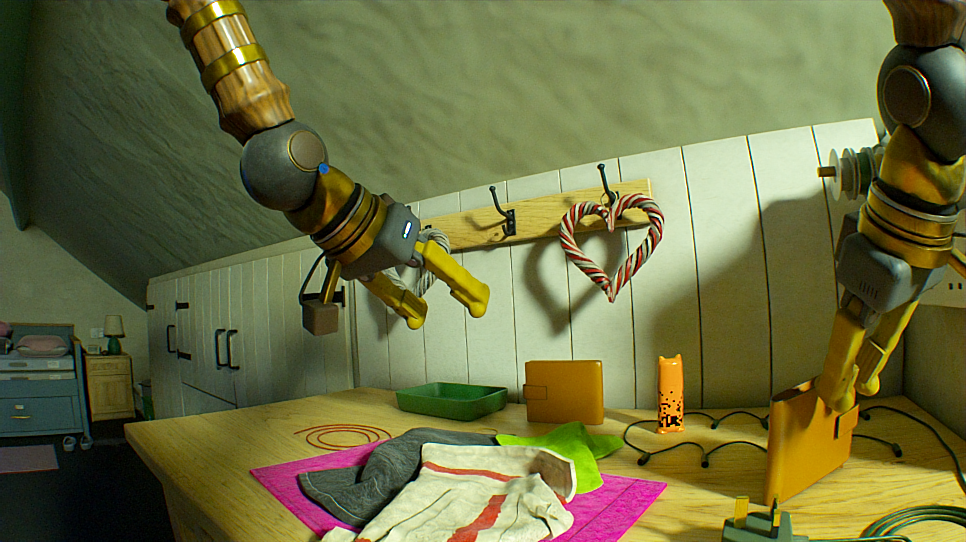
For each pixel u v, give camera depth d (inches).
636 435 19.54
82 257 100.54
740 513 8.08
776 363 20.65
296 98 29.11
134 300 120.32
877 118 17.66
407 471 15.51
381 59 24.87
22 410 64.86
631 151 26.09
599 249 27.22
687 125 23.21
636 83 22.04
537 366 24.13
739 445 15.69
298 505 12.63
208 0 9.42
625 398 25.50
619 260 26.44
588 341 27.19
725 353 22.39
